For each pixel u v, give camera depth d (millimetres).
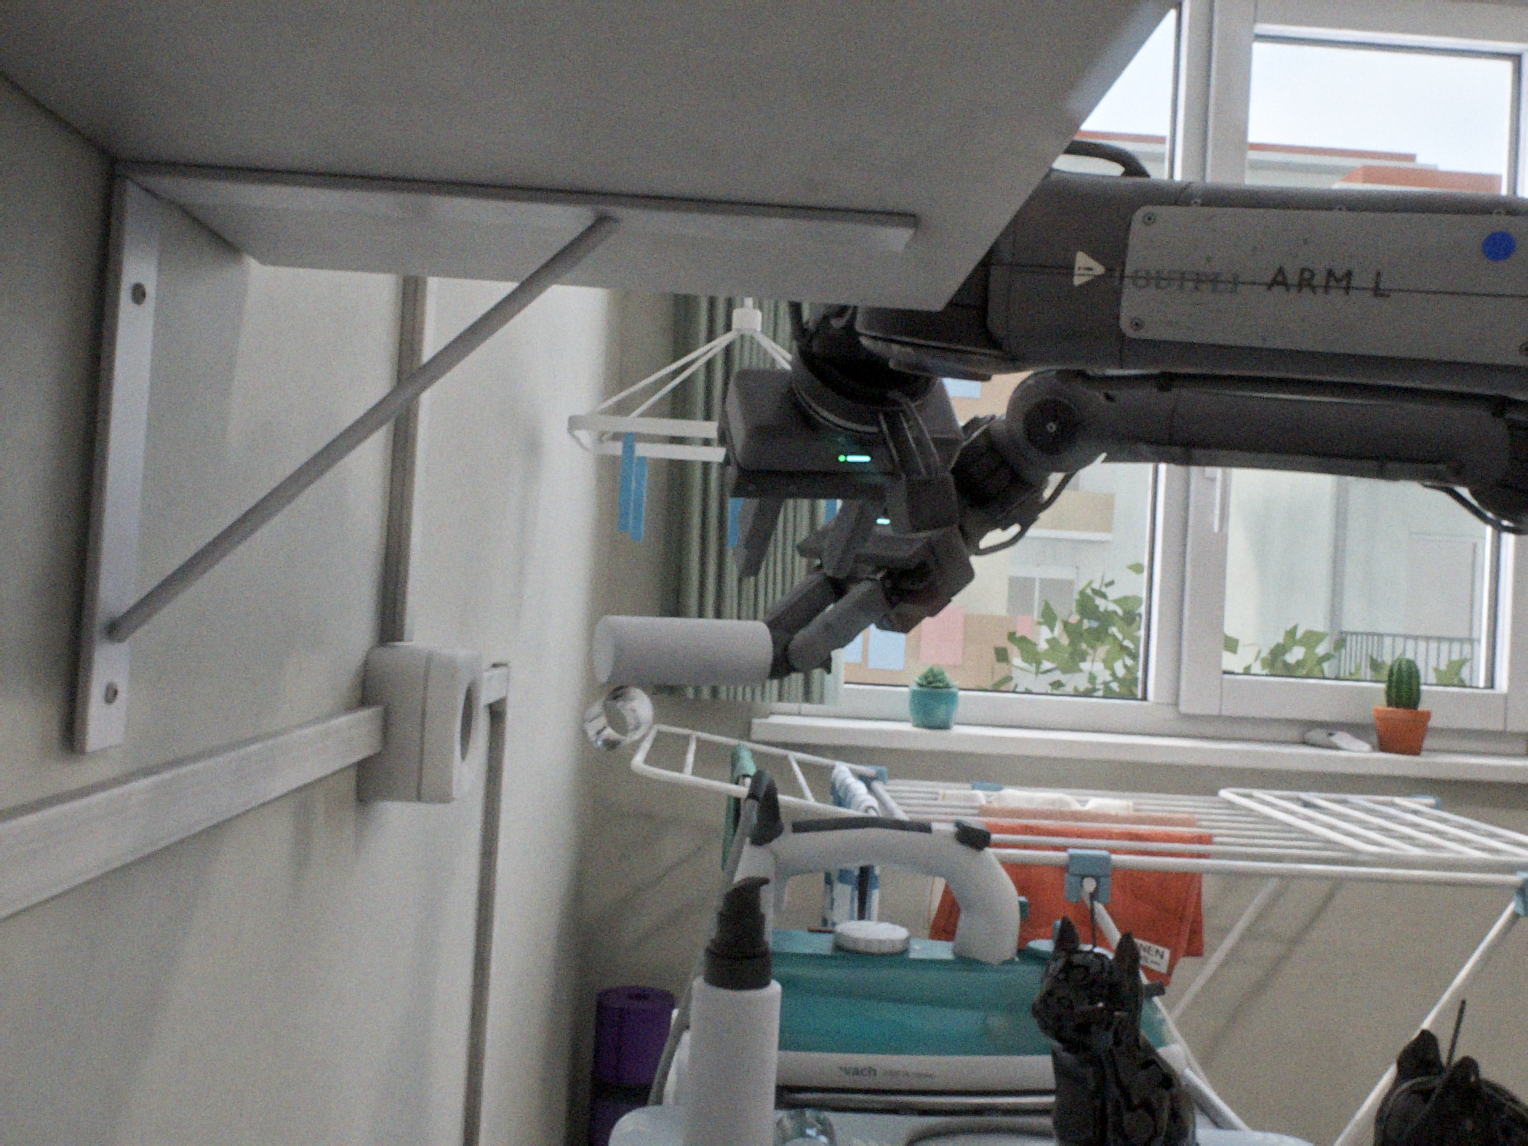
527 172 341
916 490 577
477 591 936
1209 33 2164
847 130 298
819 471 660
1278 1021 2034
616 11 244
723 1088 591
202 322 424
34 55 282
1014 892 838
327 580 576
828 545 754
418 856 794
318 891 590
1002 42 248
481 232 402
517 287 363
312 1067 597
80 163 340
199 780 411
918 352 495
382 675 645
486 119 305
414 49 267
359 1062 681
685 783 1424
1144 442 843
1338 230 431
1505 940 2050
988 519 911
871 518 715
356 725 590
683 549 1973
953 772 2025
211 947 464
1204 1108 821
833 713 2117
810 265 418
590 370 1601
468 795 949
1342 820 1820
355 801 643
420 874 802
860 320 514
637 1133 688
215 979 470
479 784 992
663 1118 710
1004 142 300
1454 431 771
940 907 1550
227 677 464
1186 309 454
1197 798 1960
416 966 807
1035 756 1992
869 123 293
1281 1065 2033
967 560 849
